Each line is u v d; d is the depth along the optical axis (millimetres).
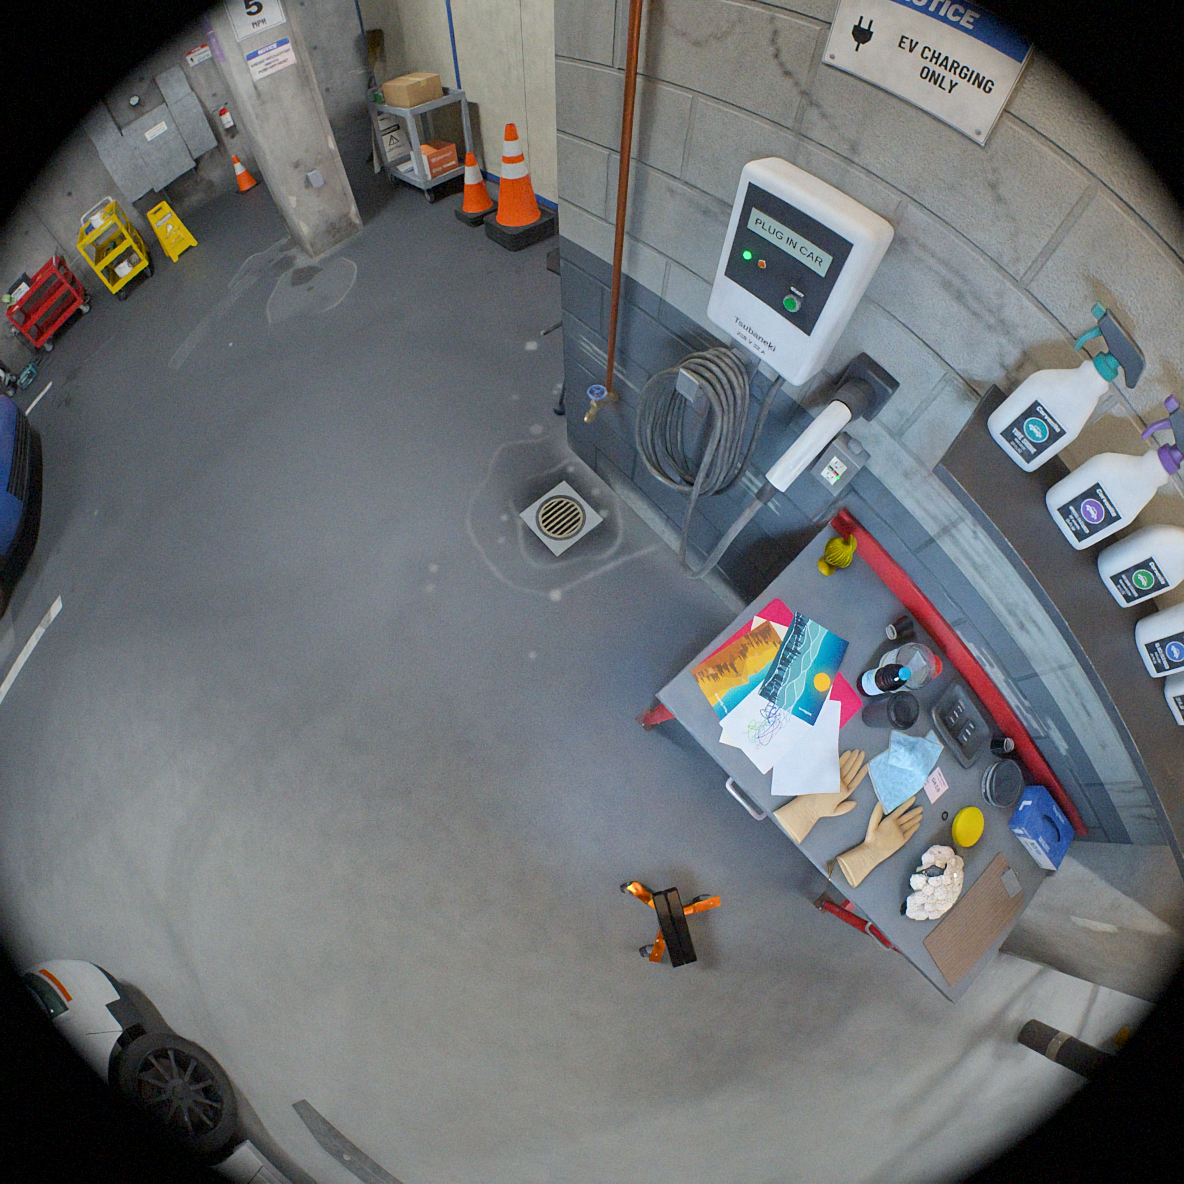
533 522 2063
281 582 1952
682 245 878
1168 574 351
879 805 912
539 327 2415
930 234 479
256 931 1465
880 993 1447
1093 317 351
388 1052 1334
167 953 1344
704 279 910
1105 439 435
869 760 955
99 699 1715
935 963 788
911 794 912
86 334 2651
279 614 1908
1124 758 627
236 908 1488
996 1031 1287
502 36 1664
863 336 716
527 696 1847
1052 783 866
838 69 365
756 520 1407
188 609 1895
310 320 2464
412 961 1497
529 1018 1441
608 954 1545
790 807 900
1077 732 744
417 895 1590
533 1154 1174
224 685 1798
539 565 2006
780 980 1499
